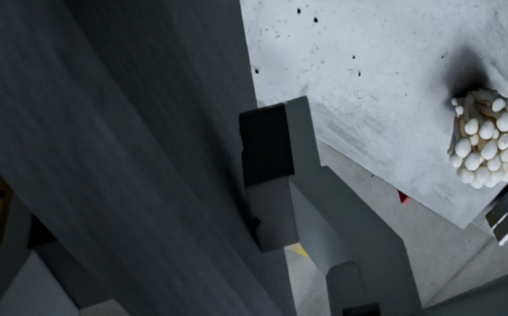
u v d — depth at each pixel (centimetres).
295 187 8.3
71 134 5.9
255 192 8.4
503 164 54.2
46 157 5.9
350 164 183.6
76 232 6.4
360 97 50.1
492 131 51.4
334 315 6.9
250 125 9.1
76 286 8.0
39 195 6.0
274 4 40.1
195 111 9.1
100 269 6.7
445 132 59.3
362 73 48.4
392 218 215.0
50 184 6.0
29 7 5.2
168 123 7.5
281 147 8.8
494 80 57.9
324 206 8.1
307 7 41.7
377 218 8.0
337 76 47.3
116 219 6.6
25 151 5.7
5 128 5.5
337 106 49.4
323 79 46.7
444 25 49.7
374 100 51.2
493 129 51.6
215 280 7.7
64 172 6.0
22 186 5.8
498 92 59.5
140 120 6.5
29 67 5.4
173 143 7.4
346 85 48.4
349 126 51.7
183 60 9.7
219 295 7.8
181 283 7.4
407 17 47.1
